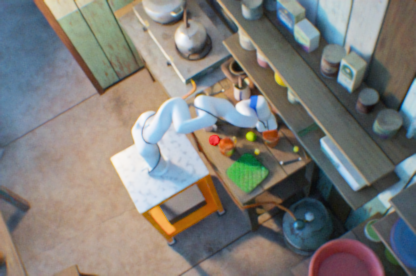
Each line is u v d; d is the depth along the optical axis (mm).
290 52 1884
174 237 3300
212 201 3134
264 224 3255
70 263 3321
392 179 1969
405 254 1749
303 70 1845
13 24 4255
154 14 2804
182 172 2578
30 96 3923
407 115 1647
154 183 2574
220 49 2797
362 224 2379
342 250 2315
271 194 3052
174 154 2626
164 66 2901
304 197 3298
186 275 3187
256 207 3032
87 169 3592
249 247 3206
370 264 2250
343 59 1667
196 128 2148
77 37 3218
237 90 2630
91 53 3408
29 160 3687
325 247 2252
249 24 1963
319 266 2315
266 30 1940
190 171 2574
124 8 3124
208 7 3036
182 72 2767
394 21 1418
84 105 3821
